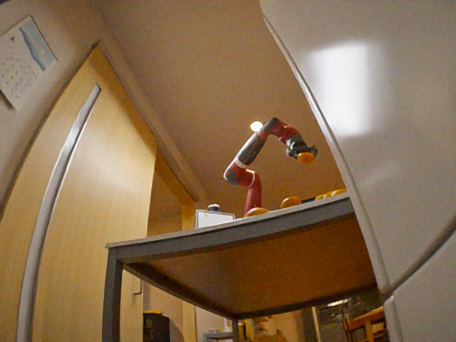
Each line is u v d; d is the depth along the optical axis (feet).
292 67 2.148
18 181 2.277
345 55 0.846
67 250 2.803
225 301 4.613
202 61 6.368
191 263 2.976
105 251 3.577
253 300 4.735
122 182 4.601
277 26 2.185
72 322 2.386
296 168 9.791
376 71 0.643
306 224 2.189
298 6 1.221
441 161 0.430
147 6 5.083
